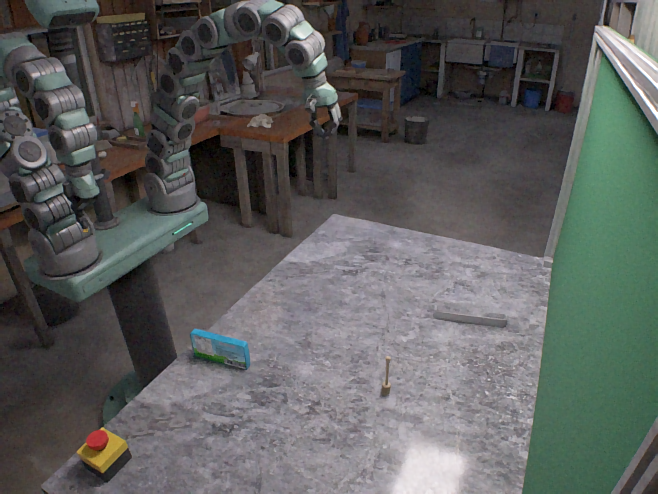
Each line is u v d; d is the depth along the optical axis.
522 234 3.154
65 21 1.086
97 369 2.040
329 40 5.277
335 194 3.663
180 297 2.535
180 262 2.857
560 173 4.201
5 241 1.848
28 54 0.907
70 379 1.981
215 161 3.460
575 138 1.264
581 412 0.498
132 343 1.579
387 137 4.978
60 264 1.158
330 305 1.294
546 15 6.273
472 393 1.007
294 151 4.059
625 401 0.347
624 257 0.472
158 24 2.881
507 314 1.250
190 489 0.806
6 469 1.563
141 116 3.099
